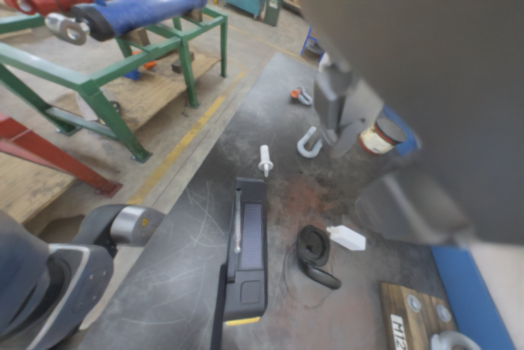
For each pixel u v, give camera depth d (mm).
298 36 3569
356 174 397
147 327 172
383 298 248
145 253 205
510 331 222
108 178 974
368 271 272
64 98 956
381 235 319
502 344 218
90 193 907
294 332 203
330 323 218
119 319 170
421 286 283
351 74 67
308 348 198
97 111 726
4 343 189
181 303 189
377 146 437
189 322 183
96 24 663
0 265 142
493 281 251
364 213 85
